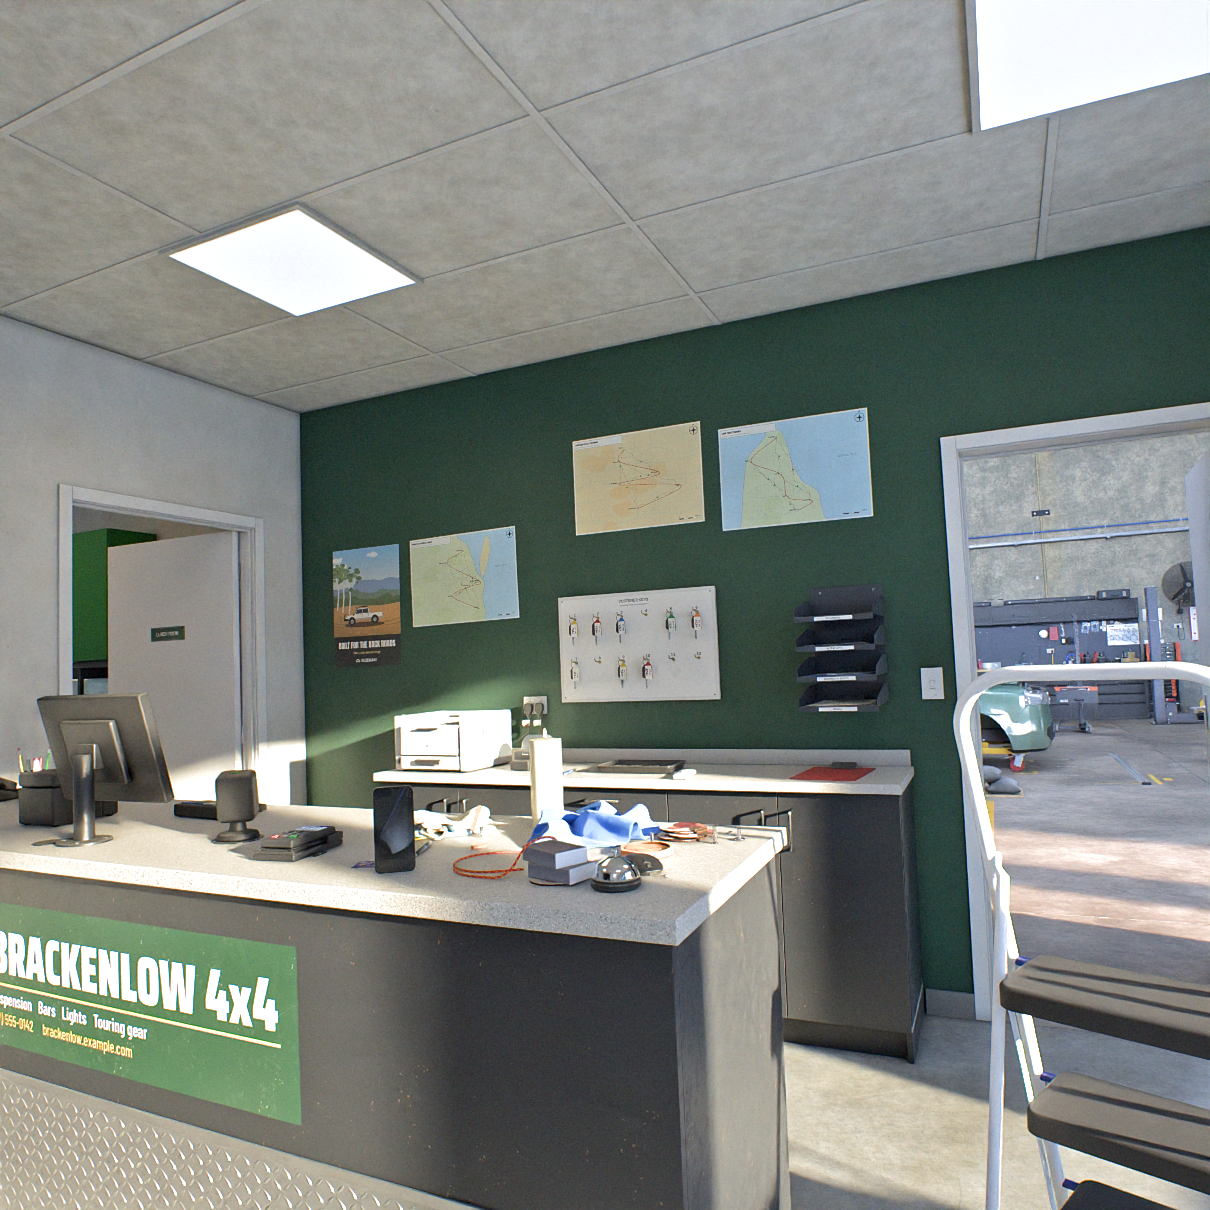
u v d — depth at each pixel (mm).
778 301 3284
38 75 1867
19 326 3136
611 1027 1280
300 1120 1529
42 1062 1848
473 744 3479
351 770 4200
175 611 4230
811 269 3011
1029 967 1501
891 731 3142
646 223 2656
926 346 3140
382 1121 1453
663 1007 1247
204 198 2400
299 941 1545
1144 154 2356
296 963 1546
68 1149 1799
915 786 3099
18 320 3138
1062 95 2072
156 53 1819
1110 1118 1438
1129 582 14809
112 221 2493
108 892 1772
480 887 1437
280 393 4112
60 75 1871
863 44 1894
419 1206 1412
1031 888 4564
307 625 4356
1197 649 14342
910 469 3149
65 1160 1803
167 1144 1670
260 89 1959
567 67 1936
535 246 2774
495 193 2450
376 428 4216
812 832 2815
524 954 1348
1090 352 2911
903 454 3161
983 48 1899
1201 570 3493
